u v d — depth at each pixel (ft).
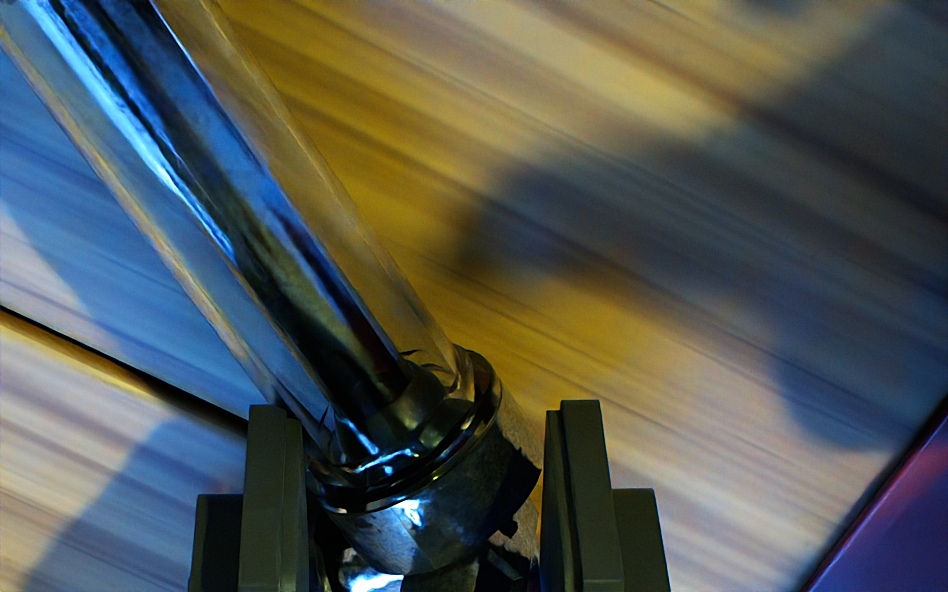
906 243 0.971
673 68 0.936
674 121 0.951
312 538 1.041
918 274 0.979
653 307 1.007
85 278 1.039
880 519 1.045
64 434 1.095
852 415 1.028
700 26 0.924
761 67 0.931
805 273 0.987
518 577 1.014
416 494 0.963
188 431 1.084
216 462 1.093
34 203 1.018
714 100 0.943
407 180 0.985
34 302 1.051
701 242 0.984
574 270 1.001
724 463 1.053
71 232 1.025
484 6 0.931
